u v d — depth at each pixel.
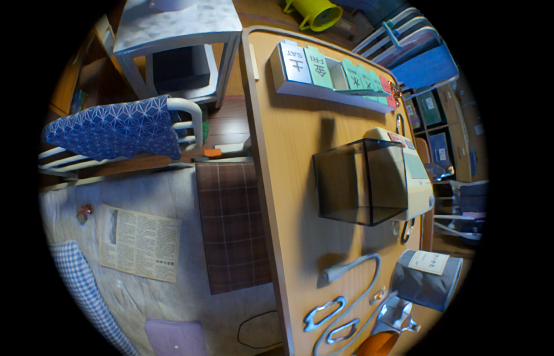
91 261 0.341
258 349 0.495
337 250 0.202
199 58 0.661
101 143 0.294
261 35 0.193
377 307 0.230
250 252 0.439
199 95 0.750
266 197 0.170
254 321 0.506
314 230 0.192
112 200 0.398
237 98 0.970
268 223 0.173
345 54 0.251
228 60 0.540
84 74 0.409
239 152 0.949
